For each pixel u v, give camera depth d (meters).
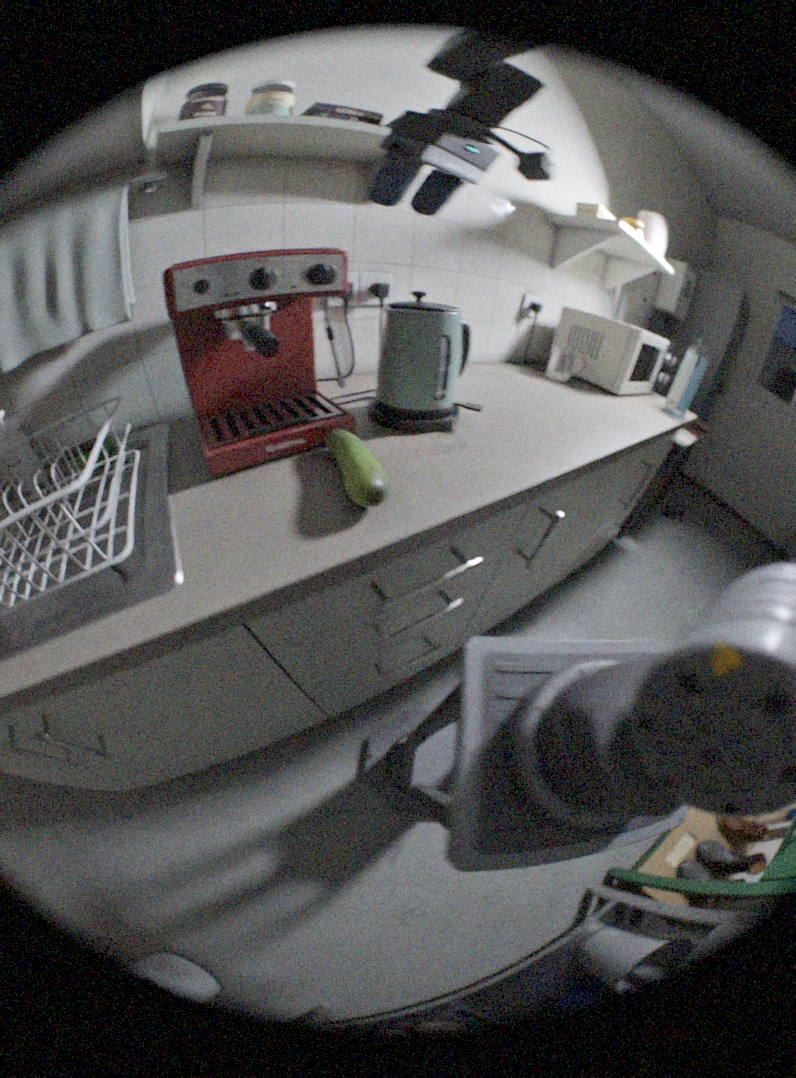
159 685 0.300
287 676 0.470
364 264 0.521
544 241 0.637
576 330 0.813
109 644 0.201
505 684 0.206
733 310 0.887
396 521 0.340
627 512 1.288
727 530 1.810
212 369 0.380
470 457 0.447
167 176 0.171
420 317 0.370
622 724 0.104
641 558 1.533
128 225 0.213
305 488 0.373
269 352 0.268
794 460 1.311
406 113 0.076
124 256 0.242
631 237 0.478
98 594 0.233
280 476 0.388
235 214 0.311
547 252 0.675
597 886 0.385
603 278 0.853
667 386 1.544
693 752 0.059
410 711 0.915
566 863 0.509
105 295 0.263
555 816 0.118
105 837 0.373
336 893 0.452
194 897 0.318
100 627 0.211
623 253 0.670
